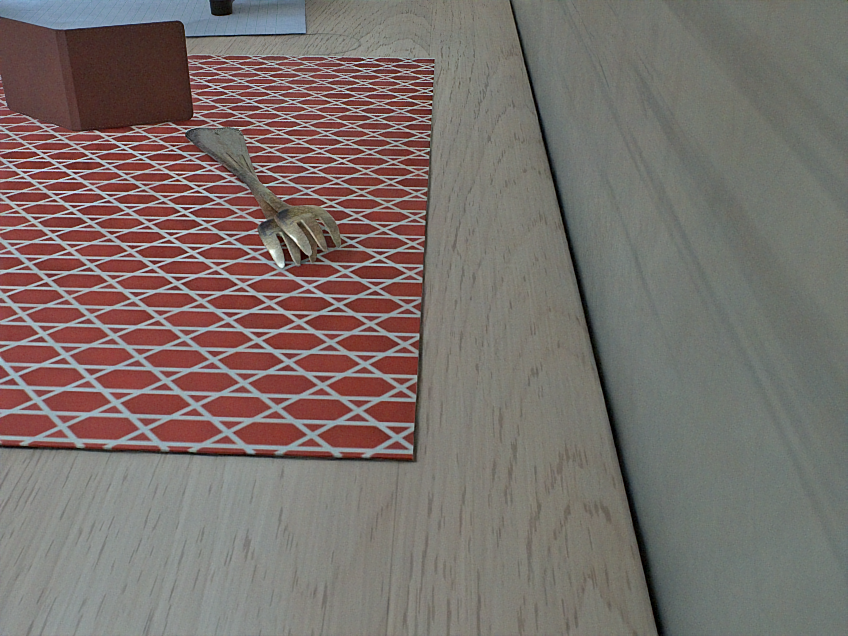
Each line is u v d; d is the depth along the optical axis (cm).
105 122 55.0
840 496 14.4
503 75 66.0
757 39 18.8
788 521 16.5
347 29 76.5
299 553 26.5
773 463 17.3
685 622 22.9
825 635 14.7
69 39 52.0
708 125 22.2
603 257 36.1
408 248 42.3
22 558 26.1
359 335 36.0
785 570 16.5
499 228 44.7
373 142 53.7
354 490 28.8
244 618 24.4
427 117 57.5
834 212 14.9
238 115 57.5
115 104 54.7
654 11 28.2
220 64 66.9
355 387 33.1
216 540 26.9
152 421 31.2
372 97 60.7
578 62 44.0
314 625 24.3
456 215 45.9
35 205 45.9
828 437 14.9
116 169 49.9
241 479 29.2
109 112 54.8
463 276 40.6
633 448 29.7
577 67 44.3
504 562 26.3
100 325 36.4
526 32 72.1
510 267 41.4
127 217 44.8
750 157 19.1
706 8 22.5
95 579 25.5
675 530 24.2
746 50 19.5
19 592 25.0
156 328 36.3
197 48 71.3
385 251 42.0
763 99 18.4
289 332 36.1
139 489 28.7
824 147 15.4
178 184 48.3
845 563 14.1
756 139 18.8
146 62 54.0
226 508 28.0
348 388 33.0
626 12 32.6
